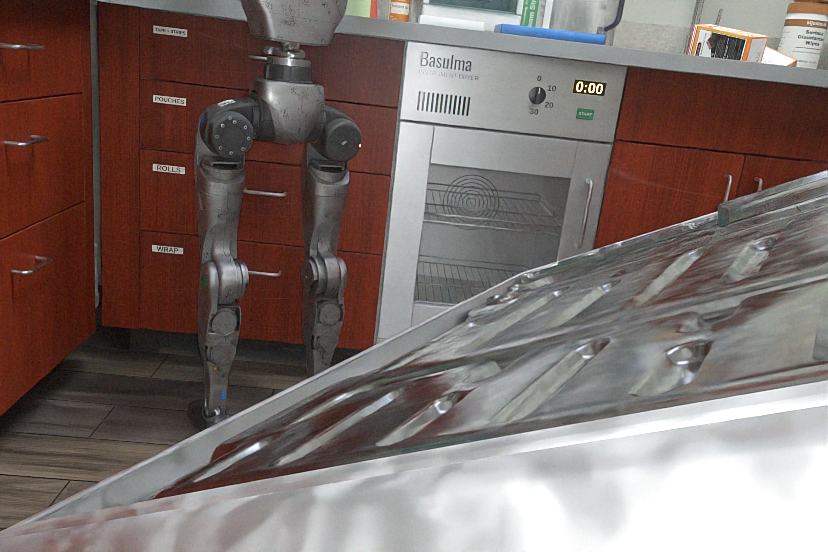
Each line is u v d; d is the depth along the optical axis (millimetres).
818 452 176
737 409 214
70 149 1584
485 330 654
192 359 1972
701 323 407
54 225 1544
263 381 1893
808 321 310
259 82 1415
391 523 242
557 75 1711
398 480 259
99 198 2359
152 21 1662
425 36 1640
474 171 2294
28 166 1410
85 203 1690
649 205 1804
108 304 1854
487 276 2271
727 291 438
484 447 263
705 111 1741
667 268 645
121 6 1652
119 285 1840
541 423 296
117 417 1643
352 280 1847
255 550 275
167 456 555
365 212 1797
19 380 1463
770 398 211
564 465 217
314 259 1601
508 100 1725
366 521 249
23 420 1590
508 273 2392
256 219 1797
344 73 1701
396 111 1728
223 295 1486
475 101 1724
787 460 179
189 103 1715
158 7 1613
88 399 1706
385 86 1711
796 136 1762
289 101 1419
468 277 2394
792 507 173
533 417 309
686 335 361
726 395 255
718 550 178
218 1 1612
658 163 1775
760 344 300
